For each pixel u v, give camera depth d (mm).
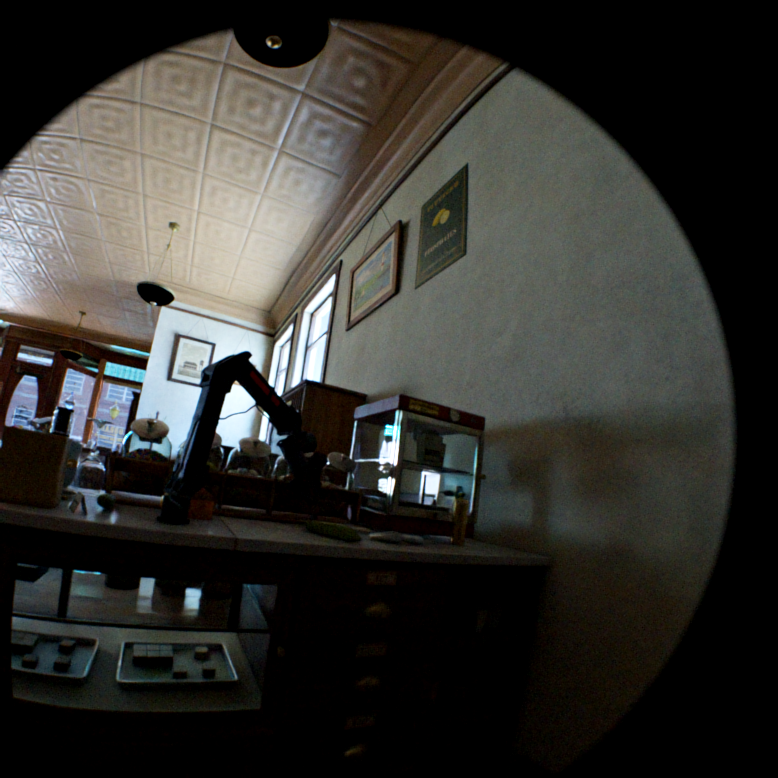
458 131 2086
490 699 1162
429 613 944
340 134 2684
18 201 3670
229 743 721
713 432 766
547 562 1125
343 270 3615
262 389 961
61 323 7803
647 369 964
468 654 1331
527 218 1489
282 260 4594
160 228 4169
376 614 855
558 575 1116
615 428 1034
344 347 3209
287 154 2950
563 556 1115
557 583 1113
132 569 688
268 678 773
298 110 2503
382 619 888
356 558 860
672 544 821
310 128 2657
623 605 906
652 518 887
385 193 2990
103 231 4294
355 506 1327
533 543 1229
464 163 1985
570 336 1231
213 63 2122
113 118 2611
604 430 1067
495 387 1532
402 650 904
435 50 1865
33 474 670
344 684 836
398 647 900
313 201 3498
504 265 1589
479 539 1460
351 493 1306
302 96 2383
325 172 3098
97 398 9388
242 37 1220
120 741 639
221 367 854
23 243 4608
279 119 2602
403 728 890
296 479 1036
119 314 7011
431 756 1077
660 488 882
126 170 3253
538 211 1433
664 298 928
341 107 2438
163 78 2241
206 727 711
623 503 973
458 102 2094
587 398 1138
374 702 863
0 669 567
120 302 6450
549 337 1315
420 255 2283
